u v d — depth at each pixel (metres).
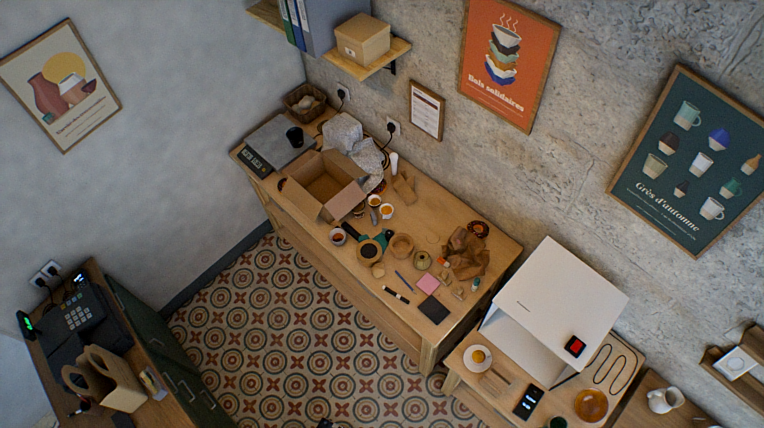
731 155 0.866
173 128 1.902
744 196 0.896
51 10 1.147
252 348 2.580
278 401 2.406
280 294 2.770
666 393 1.597
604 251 1.499
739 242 1.004
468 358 1.733
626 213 1.301
